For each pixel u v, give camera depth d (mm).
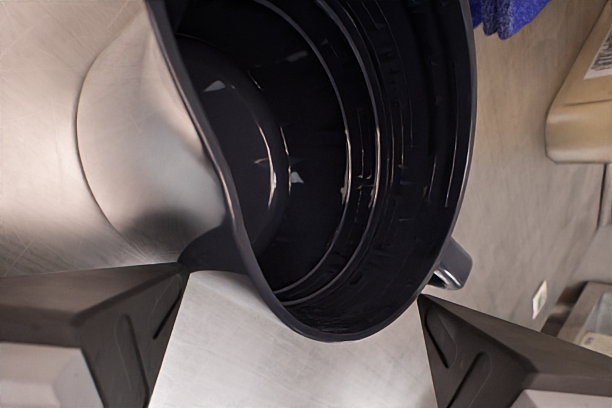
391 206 128
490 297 427
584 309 845
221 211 63
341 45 104
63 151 120
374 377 317
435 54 92
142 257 149
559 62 317
